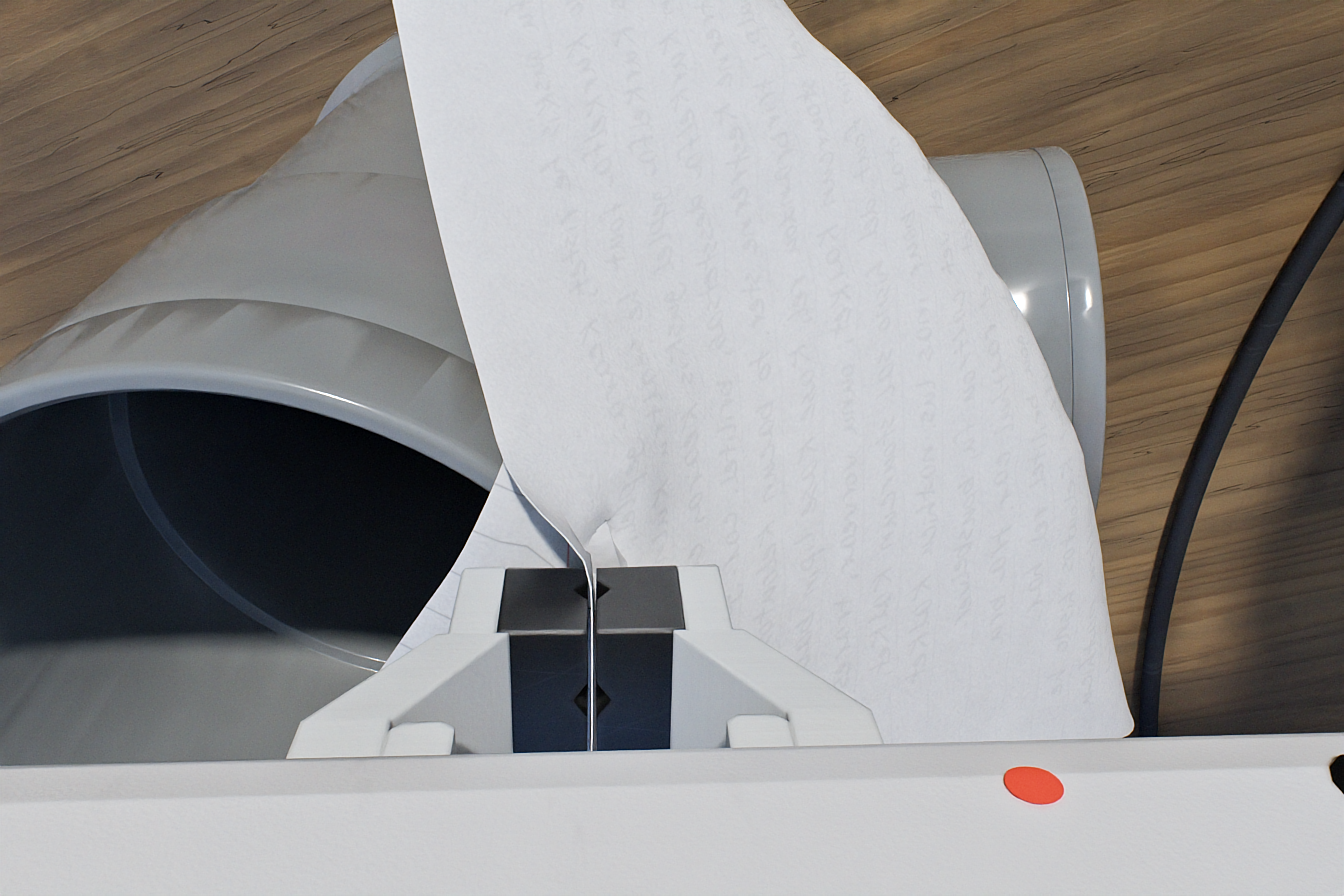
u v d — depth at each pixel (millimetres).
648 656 121
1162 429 387
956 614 170
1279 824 81
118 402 209
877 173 165
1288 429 383
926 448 165
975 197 196
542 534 138
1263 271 352
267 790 81
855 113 165
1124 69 322
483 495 293
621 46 153
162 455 225
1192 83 322
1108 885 75
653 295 149
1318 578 417
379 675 109
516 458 130
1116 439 391
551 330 139
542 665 120
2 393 135
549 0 151
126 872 73
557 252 143
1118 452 394
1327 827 80
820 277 160
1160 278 356
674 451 146
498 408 130
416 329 148
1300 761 87
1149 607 432
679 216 152
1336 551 409
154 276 156
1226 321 363
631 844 77
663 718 124
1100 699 186
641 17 156
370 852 75
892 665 167
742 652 115
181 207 373
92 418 205
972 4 316
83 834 76
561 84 149
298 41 338
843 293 161
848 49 325
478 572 130
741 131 157
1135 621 436
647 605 124
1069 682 181
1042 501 173
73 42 344
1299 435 384
